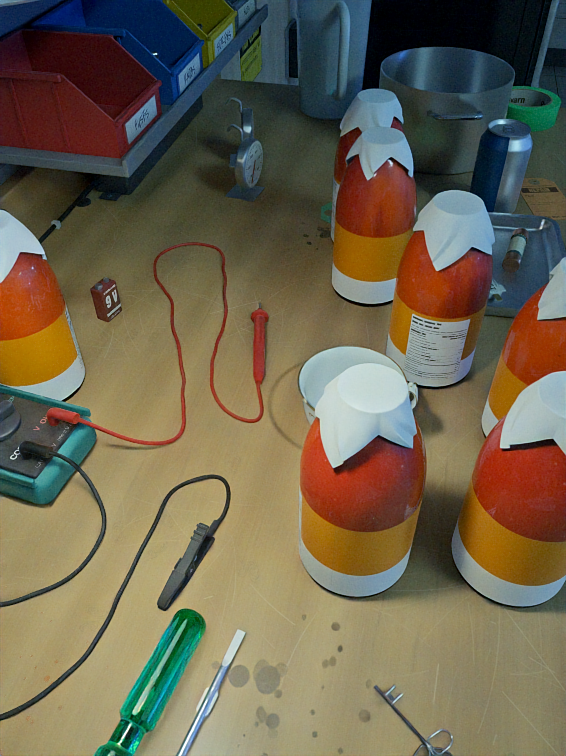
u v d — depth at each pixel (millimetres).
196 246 856
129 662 468
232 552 532
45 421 583
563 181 979
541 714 442
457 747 427
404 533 454
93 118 692
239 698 450
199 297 777
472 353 649
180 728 437
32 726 438
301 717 441
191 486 579
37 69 801
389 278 733
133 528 548
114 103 807
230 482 582
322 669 464
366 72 2436
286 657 470
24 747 429
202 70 906
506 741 430
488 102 926
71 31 781
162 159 1037
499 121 859
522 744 429
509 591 477
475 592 505
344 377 408
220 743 430
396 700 446
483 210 556
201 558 523
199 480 582
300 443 614
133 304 768
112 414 642
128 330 734
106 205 934
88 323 743
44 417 586
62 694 453
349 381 406
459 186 969
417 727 436
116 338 724
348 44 1006
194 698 450
